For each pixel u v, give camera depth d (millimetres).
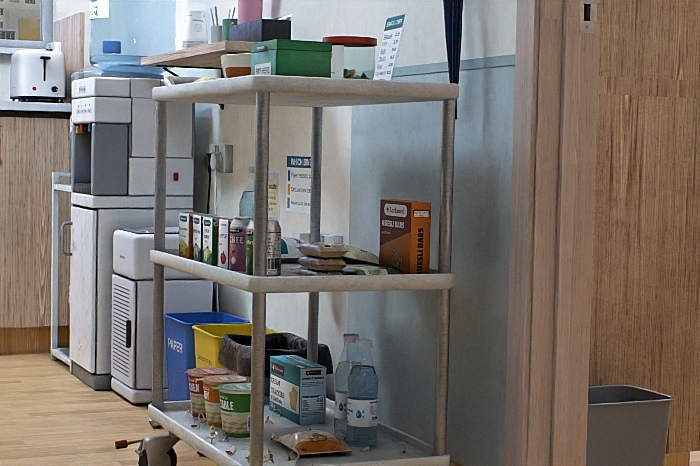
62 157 4875
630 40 2903
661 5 2930
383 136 3122
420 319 2954
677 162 2972
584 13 2560
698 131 2989
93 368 4180
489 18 2676
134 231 3994
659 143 2950
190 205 4268
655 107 2940
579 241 2564
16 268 4834
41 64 4900
